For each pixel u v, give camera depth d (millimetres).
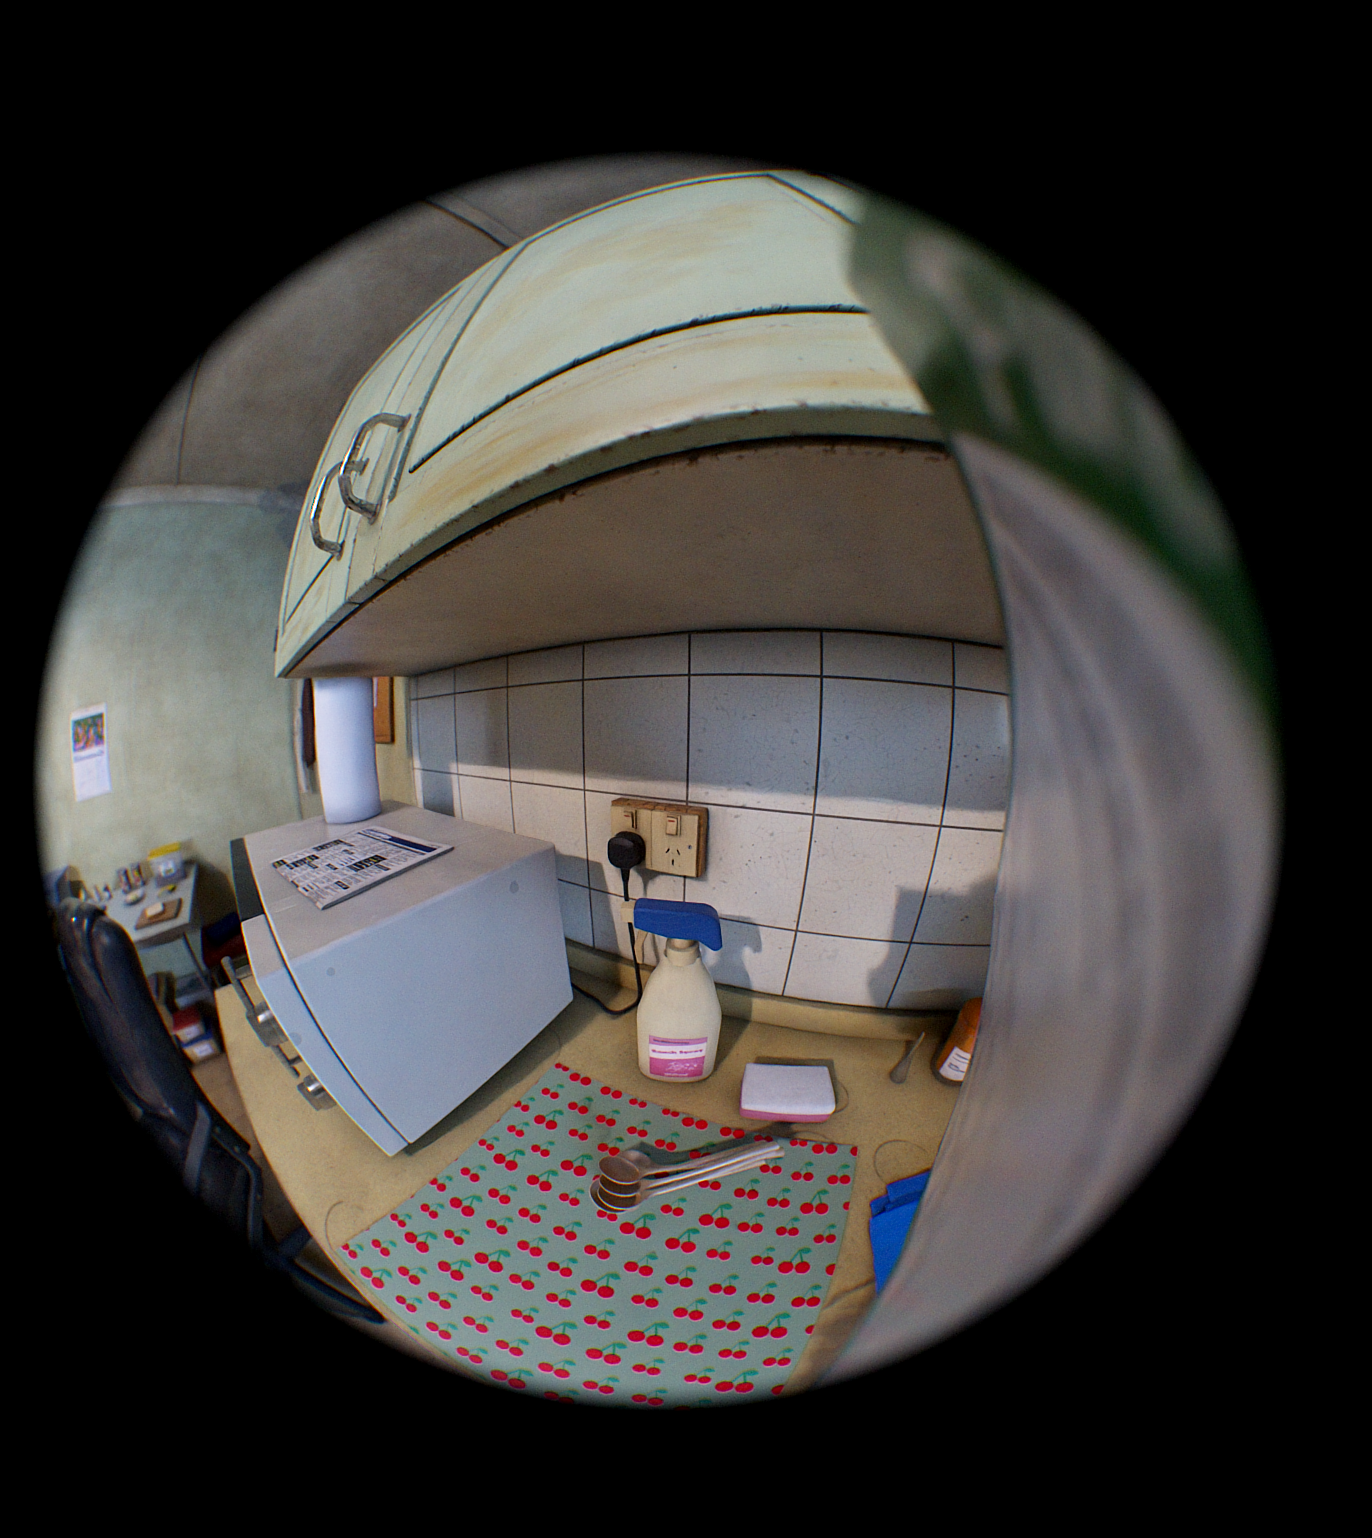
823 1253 99
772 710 389
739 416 76
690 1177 201
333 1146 135
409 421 144
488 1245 103
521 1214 150
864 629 324
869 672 338
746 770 412
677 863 433
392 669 532
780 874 414
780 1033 417
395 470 152
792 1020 420
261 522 789
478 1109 270
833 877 388
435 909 271
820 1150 224
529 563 195
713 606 302
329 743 407
